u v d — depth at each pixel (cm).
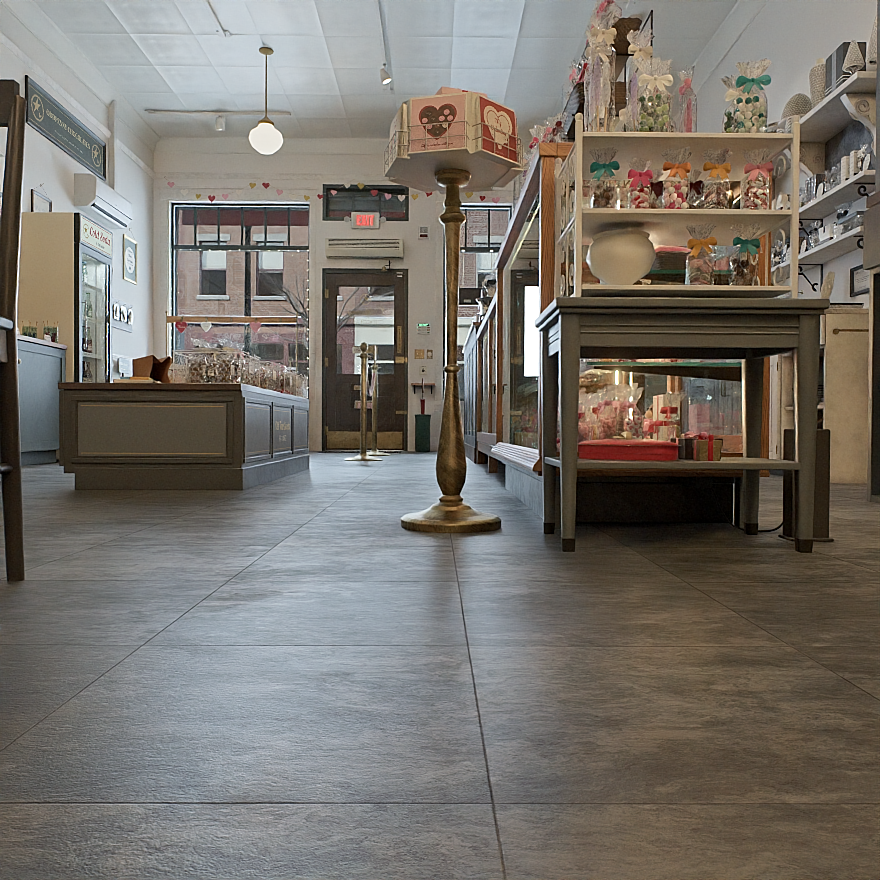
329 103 805.8
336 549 172.8
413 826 52.8
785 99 552.6
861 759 63.9
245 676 84.4
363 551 170.2
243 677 84.0
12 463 133.1
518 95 783.2
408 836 51.5
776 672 86.7
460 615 112.4
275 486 356.9
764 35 588.4
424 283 915.8
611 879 46.7
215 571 145.7
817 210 479.0
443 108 197.0
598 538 192.3
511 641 98.8
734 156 184.1
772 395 456.2
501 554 167.1
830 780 60.0
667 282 227.7
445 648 95.5
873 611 116.2
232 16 636.7
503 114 203.4
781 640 99.9
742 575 144.4
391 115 836.7
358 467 532.4
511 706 75.7
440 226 913.6
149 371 376.2
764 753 65.0
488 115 198.9
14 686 80.8
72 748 65.3
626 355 199.8
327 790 58.0
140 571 145.4
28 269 587.2
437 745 66.3
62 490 328.6
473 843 50.7
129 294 841.2
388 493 321.7
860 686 82.1
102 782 59.1
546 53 694.8
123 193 823.7
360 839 51.1
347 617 110.9
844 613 114.8
